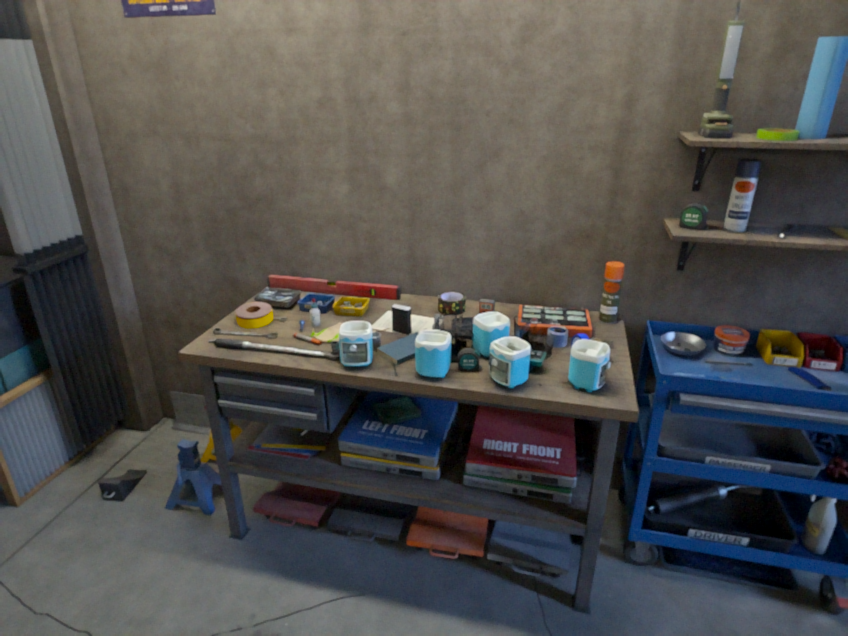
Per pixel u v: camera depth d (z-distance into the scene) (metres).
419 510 2.417
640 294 2.199
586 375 1.685
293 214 2.443
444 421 2.201
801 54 1.767
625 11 1.840
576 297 2.270
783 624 1.977
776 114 1.848
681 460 1.986
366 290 2.396
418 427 2.167
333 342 1.911
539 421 2.194
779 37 1.764
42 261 2.394
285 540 2.346
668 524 2.098
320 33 2.111
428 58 2.050
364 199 2.332
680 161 1.976
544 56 1.952
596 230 2.144
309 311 2.274
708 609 2.033
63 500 2.574
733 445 2.096
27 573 2.209
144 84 2.376
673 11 1.807
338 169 2.308
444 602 2.071
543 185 2.127
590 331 2.011
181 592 2.122
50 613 2.047
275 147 2.340
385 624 1.993
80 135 2.439
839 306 2.033
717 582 2.137
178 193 2.548
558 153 2.067
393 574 2.186
